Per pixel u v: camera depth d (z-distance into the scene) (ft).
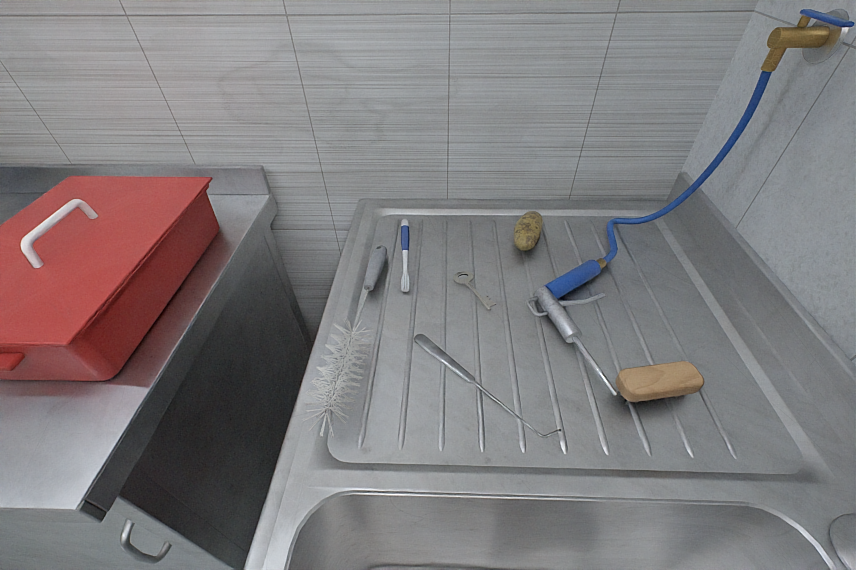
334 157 2.539
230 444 2.300
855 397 1.375
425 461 1.408
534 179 2.604
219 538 2.190
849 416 1.395
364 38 2.078
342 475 1.357
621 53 2.091
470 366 1.694
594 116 2.317
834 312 1.526
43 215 1.951
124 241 1.794
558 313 1.793
